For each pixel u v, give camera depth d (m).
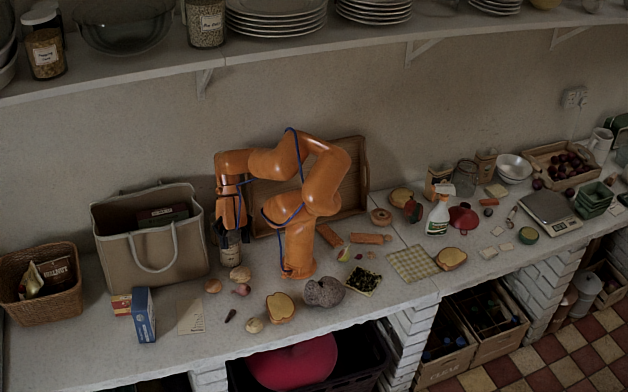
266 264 1.858
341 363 2.017
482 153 2.153
